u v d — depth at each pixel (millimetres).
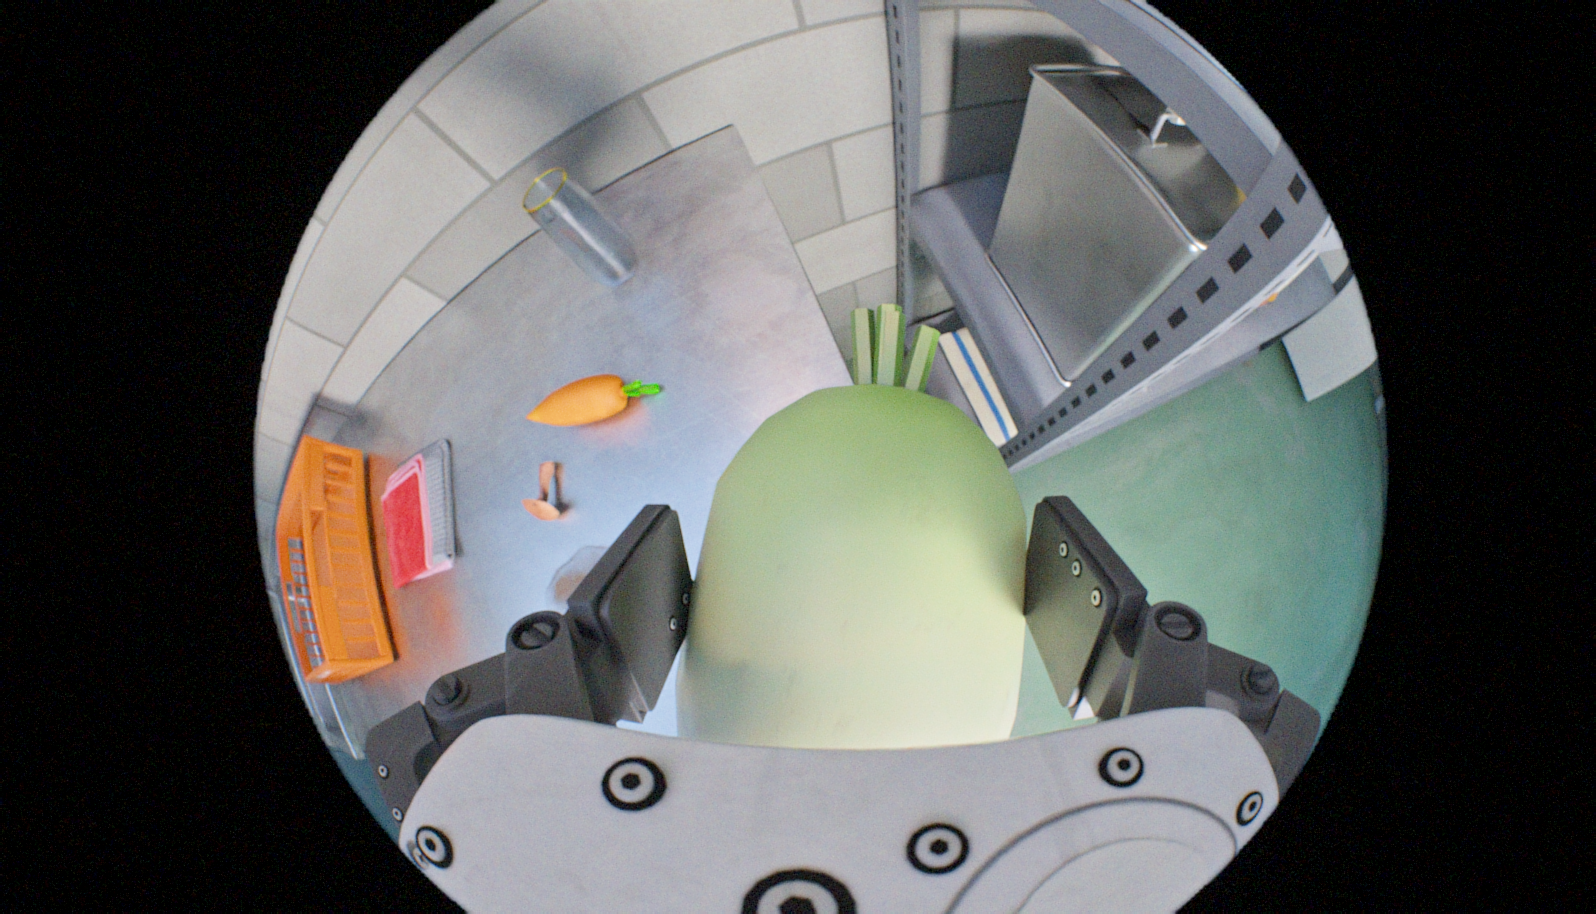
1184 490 1103
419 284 428
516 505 407
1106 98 273
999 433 1056
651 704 80
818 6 308
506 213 423
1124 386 321
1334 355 722
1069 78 282
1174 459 1122
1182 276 201
